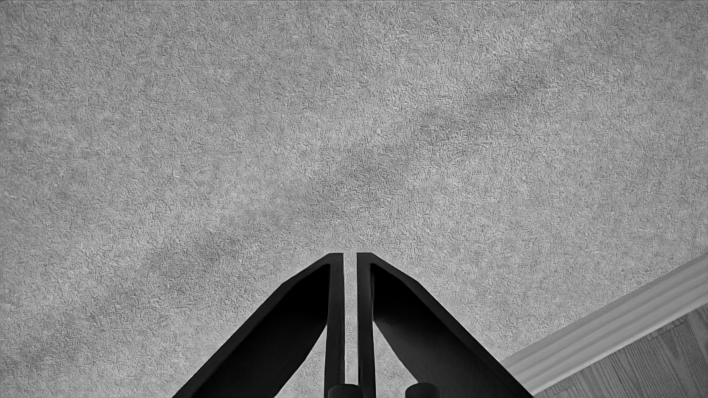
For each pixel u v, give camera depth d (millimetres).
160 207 272
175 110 267
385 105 275
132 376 282
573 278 297
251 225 279
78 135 266
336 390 64
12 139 263
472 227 288
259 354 110
